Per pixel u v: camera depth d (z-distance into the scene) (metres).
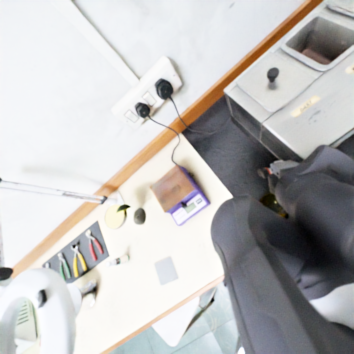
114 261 0.608
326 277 0.192
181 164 0.678
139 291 0.629
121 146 0.622
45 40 0.317
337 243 0.171
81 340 0.682
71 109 0.434
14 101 0.362
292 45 0.439
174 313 0.781
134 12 0.353
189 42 0.461
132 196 0.740
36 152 0.472
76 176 0.619
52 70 0.355
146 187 0.721
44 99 0.387
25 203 0.591
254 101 0.423
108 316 0.657
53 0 0.277
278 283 0.130
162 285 0.600
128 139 0.614
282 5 0.523
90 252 0.761
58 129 0.456
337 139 0.345
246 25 0.511
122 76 0.437
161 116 0.612
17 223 0.646
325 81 0.368
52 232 0.793
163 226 0.649
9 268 0.262
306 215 0.219
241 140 0.602
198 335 1.294
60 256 0.817
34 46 0.316
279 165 0.370
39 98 0.381
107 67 0.404
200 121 0.687
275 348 0.107
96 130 0.518
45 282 0.221
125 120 0.506
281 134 0.380
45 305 0.204
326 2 0.396
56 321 0.197
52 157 0.510
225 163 0.606
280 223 0.229
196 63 0.521
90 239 0.768
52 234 0.793
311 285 0.209
